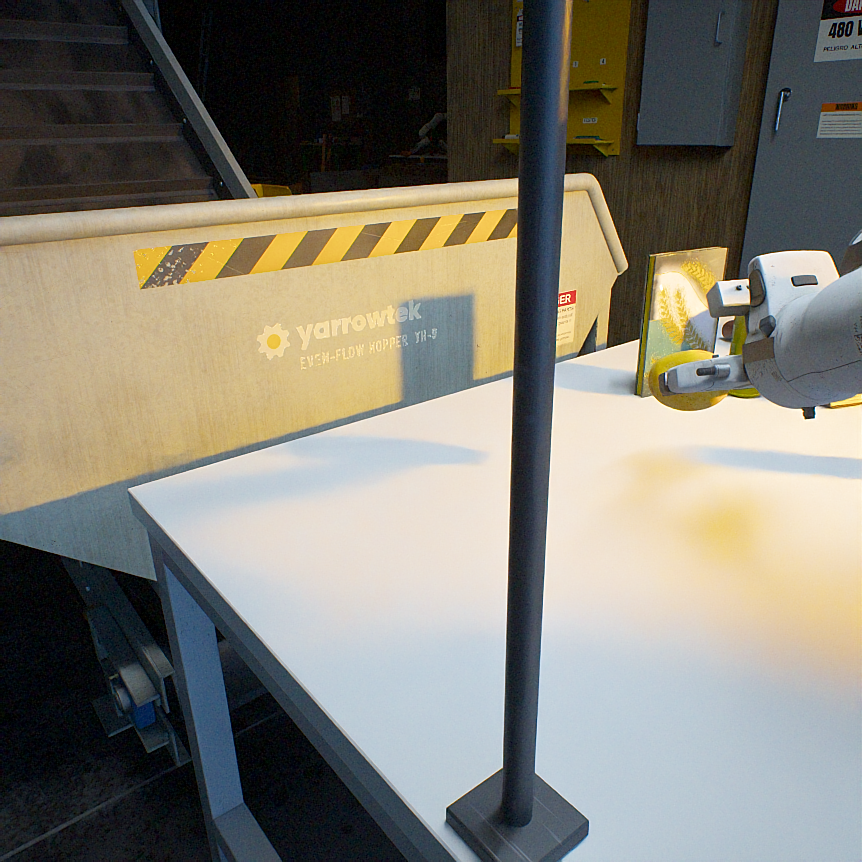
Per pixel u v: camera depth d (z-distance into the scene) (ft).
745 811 1.413
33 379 2.885
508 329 4.487
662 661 1.812
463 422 3.304
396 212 3.721
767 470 2.794
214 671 3.029
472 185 3.939
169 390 3.248
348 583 2.147
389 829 1.637
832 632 1.903
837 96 7.337
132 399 3.156
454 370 4.304
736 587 2.095
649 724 1.623
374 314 3.821
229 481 2.788
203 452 3.442
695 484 2.697
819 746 1.557
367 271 3.717
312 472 2.849
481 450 3.014
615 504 2.565
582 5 9.911
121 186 7.038
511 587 1.155
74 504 3.134
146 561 3.425
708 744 1.567
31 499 3.016
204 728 3.085
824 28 7.272
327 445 3.090
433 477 2.789
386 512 2.541
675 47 8.715
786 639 1.881
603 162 10.355
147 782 4.355
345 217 3.545
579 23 10.021
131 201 7.152
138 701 3.659
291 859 3.870
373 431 3.224
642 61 9.482
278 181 48.221
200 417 3.380
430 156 30.957
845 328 1.567
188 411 3.334
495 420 3.320
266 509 2.576
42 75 7.449
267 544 2.358
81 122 7.472
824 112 7.468
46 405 2.944
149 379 3.177
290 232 3.388
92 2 8.606
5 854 3.927
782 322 1.828
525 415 1.028
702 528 2.403
